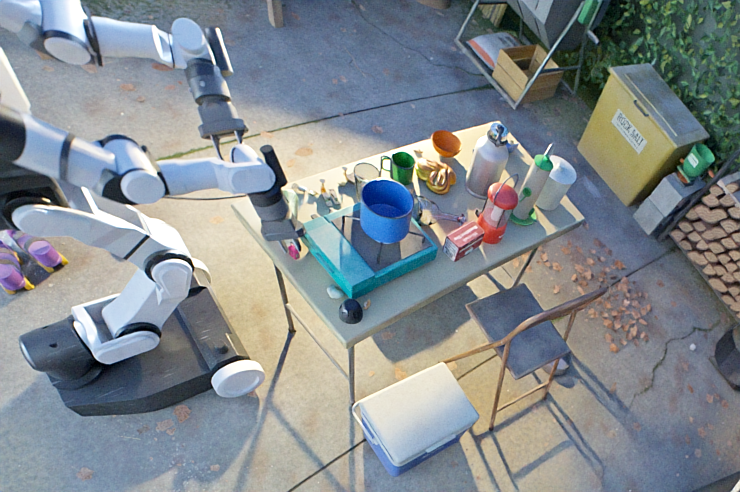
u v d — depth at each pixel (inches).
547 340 73.07
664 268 118.43
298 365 72.43
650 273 115.36
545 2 89.72
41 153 25.28
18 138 23.92
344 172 52.95
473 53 111.14
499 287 93.73
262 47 84.54
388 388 65.02
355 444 73.34
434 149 60.97
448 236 54.35
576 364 96.86
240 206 47.11
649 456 98.77
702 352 115.60
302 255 48.87
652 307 112.01
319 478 69.59
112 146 29.69
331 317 48.58
